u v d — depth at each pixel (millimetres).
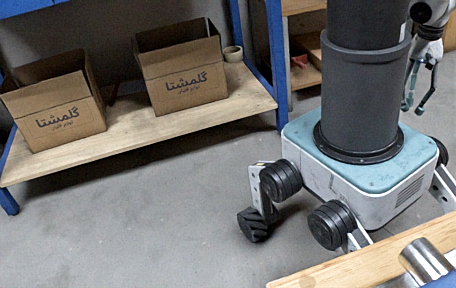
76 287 1046
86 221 1258
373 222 707
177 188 1328
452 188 782
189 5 1643
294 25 1845
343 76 636
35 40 1532
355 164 716
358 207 702
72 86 1252
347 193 714
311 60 1682
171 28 1461
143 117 1441
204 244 1114
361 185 674
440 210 1075
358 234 701
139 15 1605
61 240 1202
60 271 1100
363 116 665
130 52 1690
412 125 1416
